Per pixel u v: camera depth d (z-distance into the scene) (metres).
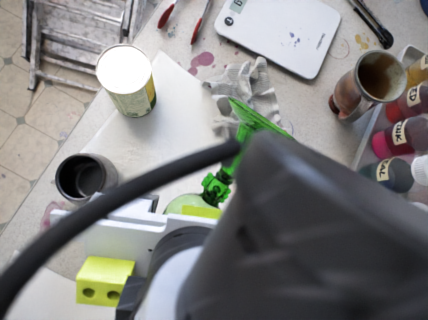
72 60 1.399
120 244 0.170
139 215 0.181
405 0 0.595
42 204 0.433
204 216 0.175
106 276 0.158
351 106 0.459
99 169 0.445
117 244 0.170
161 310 0.066
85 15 1.192
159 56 0.497
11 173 1.276
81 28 1.257
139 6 1.204
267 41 0.513
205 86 0.500
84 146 0.456
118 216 0.175
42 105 1.343
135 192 0.058
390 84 0.444
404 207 0.057
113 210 0.057
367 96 0.411
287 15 0.528
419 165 0.383
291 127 0.511
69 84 1.377
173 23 0.513
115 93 0.377
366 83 0.491
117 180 0.424
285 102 0.518
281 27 0.522
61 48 1.305
